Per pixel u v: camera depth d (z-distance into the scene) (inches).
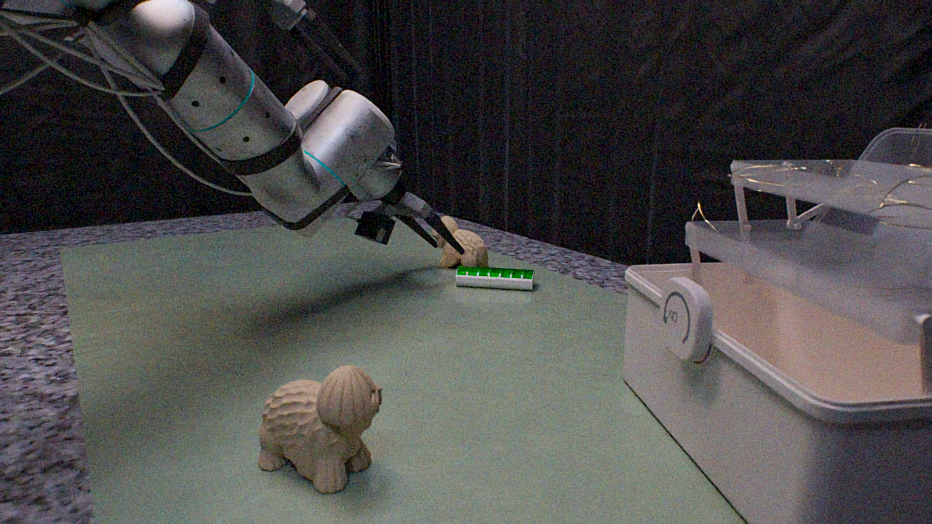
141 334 32.22
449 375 27.67
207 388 26.20
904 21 30.04
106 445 21.79
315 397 19.58
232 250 50.76
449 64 63.93
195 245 52.42
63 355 29.55
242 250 50.80
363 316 35.26
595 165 49.26
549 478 20.09
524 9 53.35
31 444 21.87
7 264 45.89
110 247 51.41
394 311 36.16
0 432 22.65
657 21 42.56
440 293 39.70
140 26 22.59
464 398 25.51
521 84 55.14
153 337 31.83
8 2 20.00
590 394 25.97
